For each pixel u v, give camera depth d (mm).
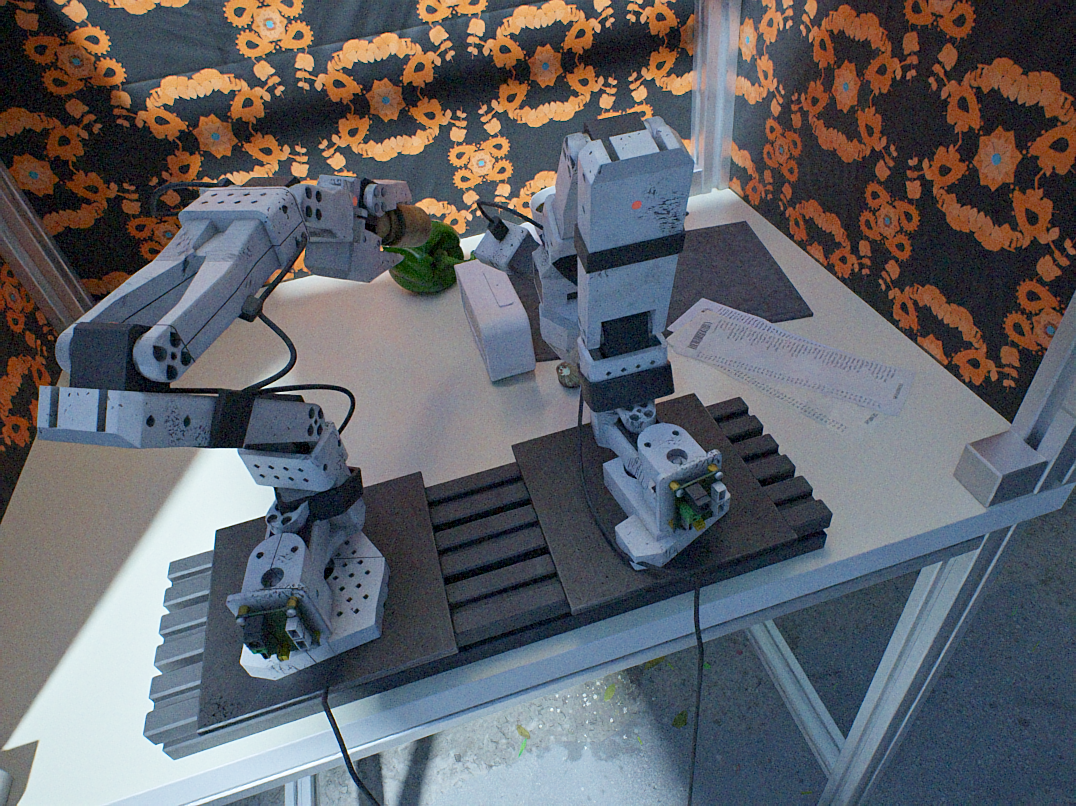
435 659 426
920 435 569
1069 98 447
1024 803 1125
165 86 708
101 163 736
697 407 557
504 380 683
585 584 448
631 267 380
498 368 658
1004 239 524
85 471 654
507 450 611
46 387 283
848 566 502
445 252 793
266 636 370
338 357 744
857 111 643
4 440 652
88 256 792
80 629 522
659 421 464
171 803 447
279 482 424
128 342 285
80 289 799
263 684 422
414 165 830
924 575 653
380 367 722
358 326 784
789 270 768
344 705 454
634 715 1300
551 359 696
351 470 468
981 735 1205
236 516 590
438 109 797
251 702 414
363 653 429
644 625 474
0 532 608
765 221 852
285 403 373
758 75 785
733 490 490
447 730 1319
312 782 1070
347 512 456
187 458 651
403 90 774
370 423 658
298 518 418
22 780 442
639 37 809
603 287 388
